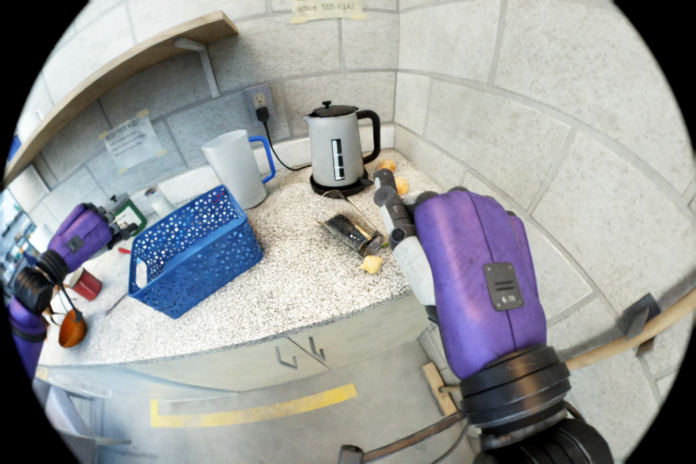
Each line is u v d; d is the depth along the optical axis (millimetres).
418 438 105
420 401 847
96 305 311
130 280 248
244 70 434
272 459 652
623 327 146
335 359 724
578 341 232
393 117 699
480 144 388
